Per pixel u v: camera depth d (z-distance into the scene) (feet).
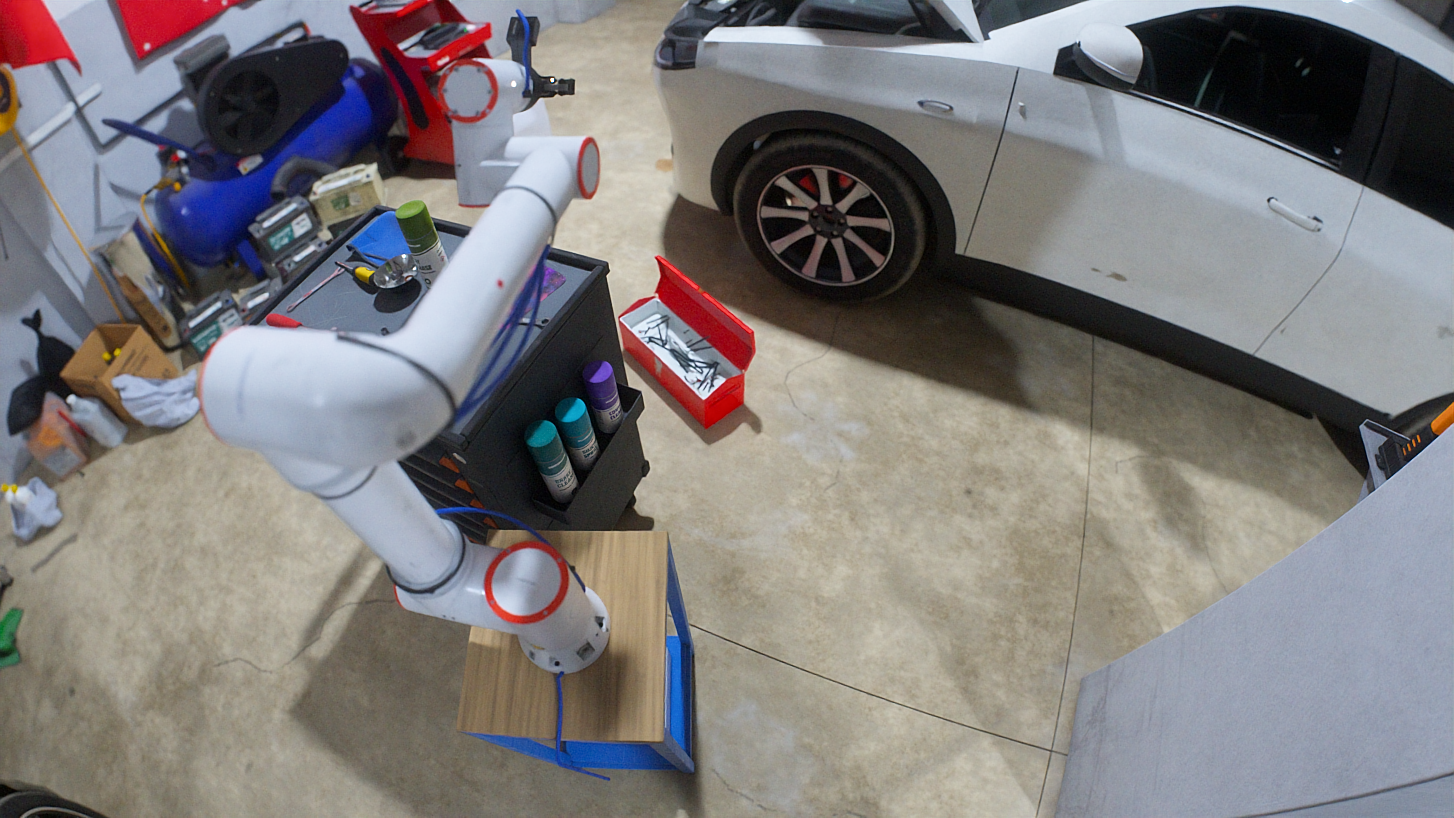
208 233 7.381
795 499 6.356
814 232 7.549
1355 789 1.575
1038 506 6.255
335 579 5.634
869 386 7.304
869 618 5.542
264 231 7.689
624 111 11.868
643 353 7.207
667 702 4.407
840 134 6.361
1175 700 3.390
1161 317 6.196
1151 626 5.319
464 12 12.677
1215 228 5.024
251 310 7.475
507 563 2.500
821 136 6.372
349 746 4.585
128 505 5.982
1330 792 1.711
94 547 5.542
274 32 8.446
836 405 7.125
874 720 4.937
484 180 2.292
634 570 3.213
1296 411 7.047
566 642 2.656
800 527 6.154
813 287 8.019
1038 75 5.021
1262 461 6.529
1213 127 4.557
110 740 4.123
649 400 7.164
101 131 6.193
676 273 6.861
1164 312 6.125
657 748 2.902
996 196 5.999
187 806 3.914
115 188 6.780
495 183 2.299
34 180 5.201
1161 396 7.220
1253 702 2.581
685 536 6.089
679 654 4.873
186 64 6.362
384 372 1.415
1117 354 7.686
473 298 1.679
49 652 4.558
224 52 6.829
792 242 7.734
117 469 6.320
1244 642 2.902
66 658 4.568
